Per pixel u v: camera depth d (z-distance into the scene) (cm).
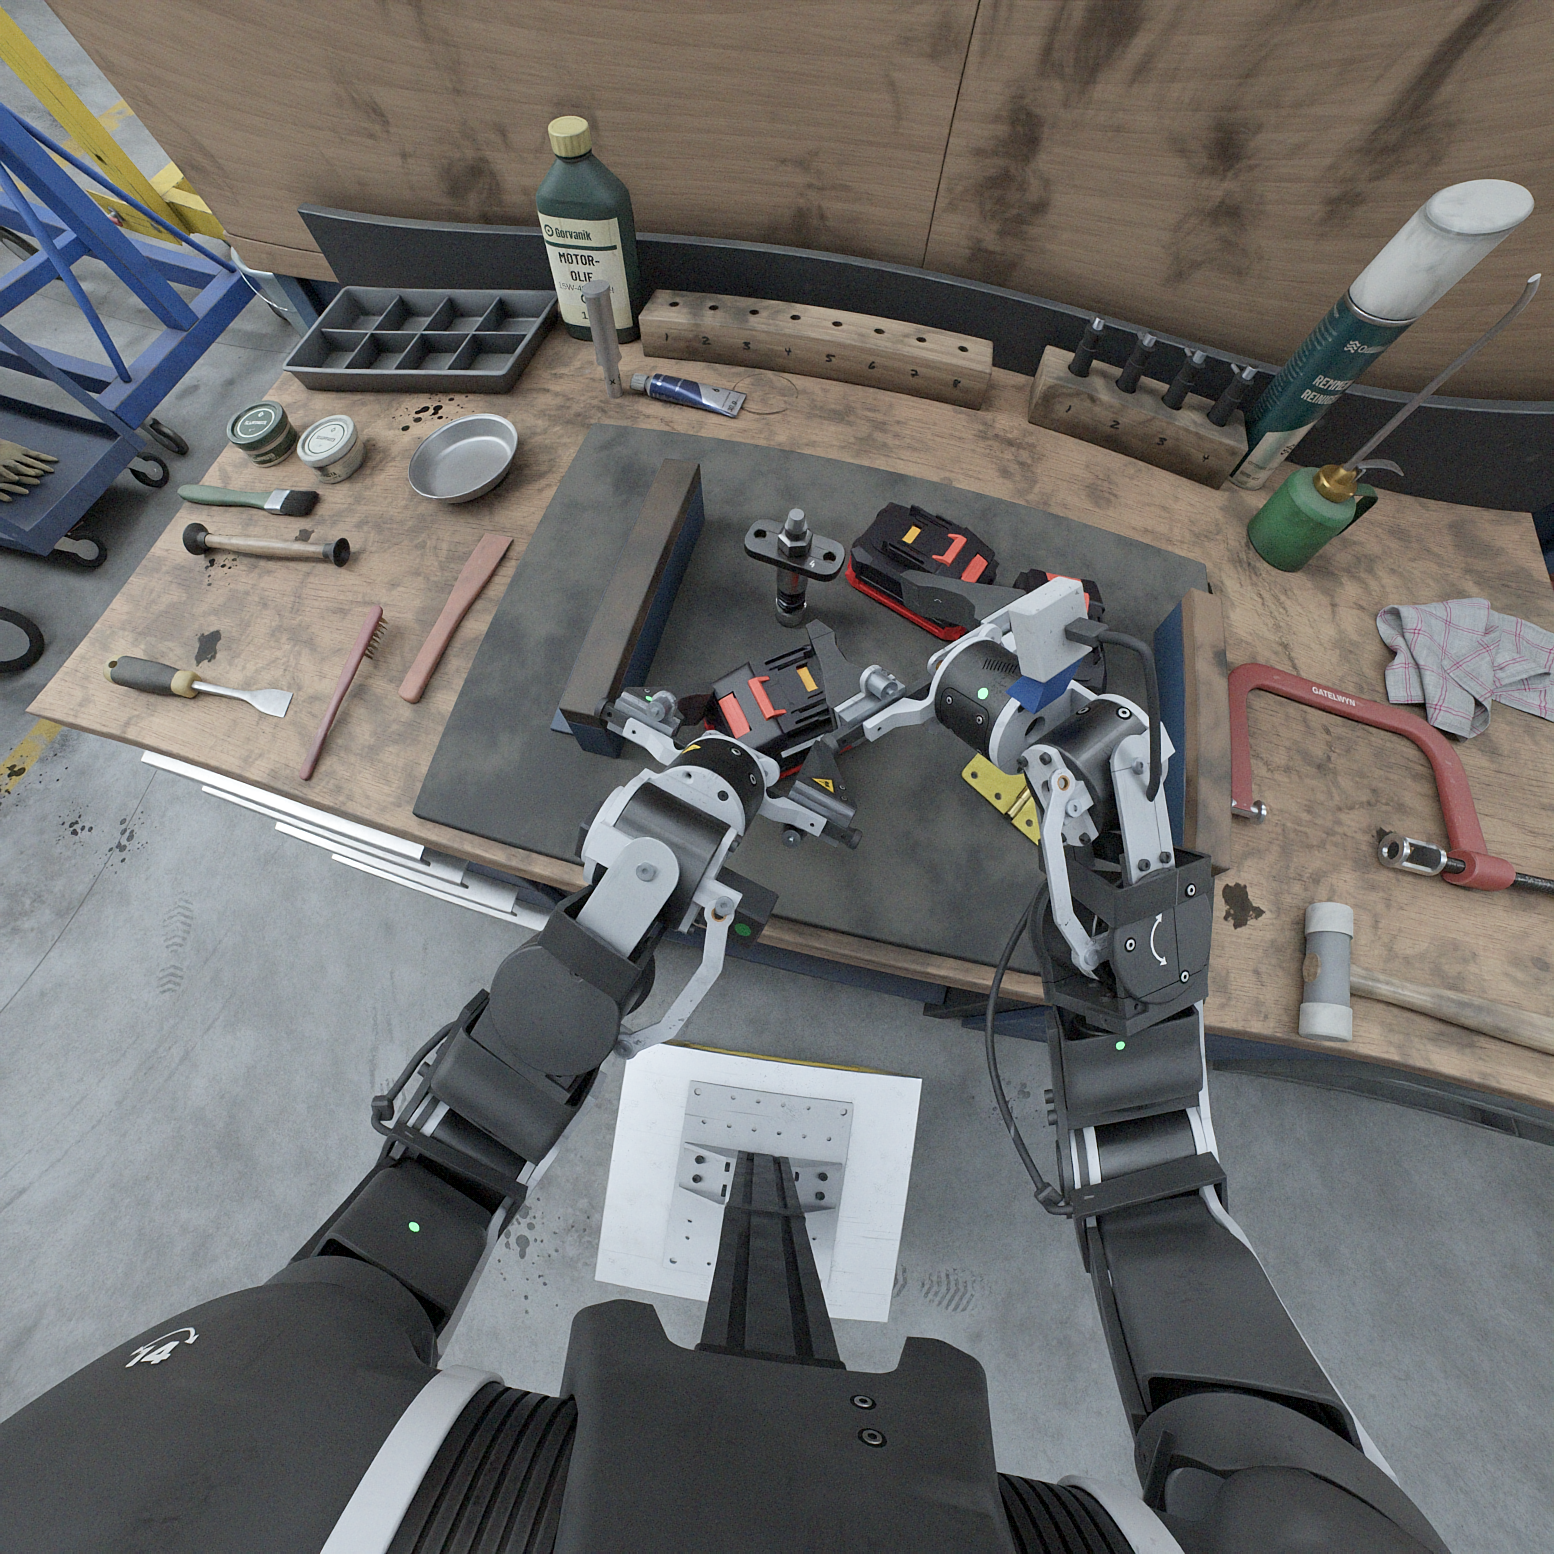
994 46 48.9
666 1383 17.0
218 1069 121.7
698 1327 109.3
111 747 146.8
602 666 49.2
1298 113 49.1
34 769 144.4
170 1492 13.5
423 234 70.4
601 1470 13.2
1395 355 61.3
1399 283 48.5
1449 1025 48.9
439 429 65.1
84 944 129.7
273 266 82.5
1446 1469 104.3
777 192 63.0
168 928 131.5
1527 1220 116.4
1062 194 56.4
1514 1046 48.5
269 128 67.8
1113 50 47.9
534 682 57.1
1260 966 50.7
